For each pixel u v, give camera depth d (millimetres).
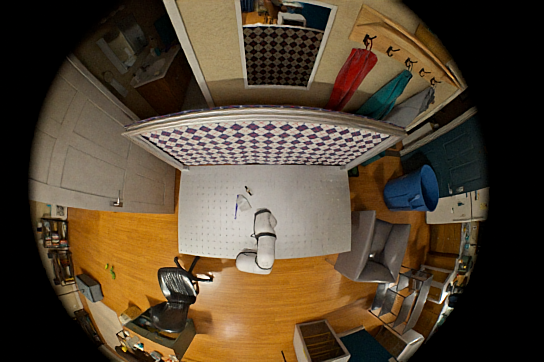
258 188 1177
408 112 719
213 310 1570
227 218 1134
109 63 771
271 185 1180
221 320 1535
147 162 1340
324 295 1599
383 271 1031
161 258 1714
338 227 1107
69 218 1773
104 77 795
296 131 705
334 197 1155
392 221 1769
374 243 1258
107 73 813
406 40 267
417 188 1145
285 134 737
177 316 951
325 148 874
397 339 785
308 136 750
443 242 1222
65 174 387
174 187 1910
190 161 1118
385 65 522
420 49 255
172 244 1759
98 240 1719
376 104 762
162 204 1600
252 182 1186
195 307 1572
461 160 662
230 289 1645
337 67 663
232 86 878
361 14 264
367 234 1095
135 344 709
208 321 1524
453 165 820
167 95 1715
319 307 1560
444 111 1222
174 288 1252
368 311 1471
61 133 311
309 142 816
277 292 1632
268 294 1628
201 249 1086
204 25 415
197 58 612
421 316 929
